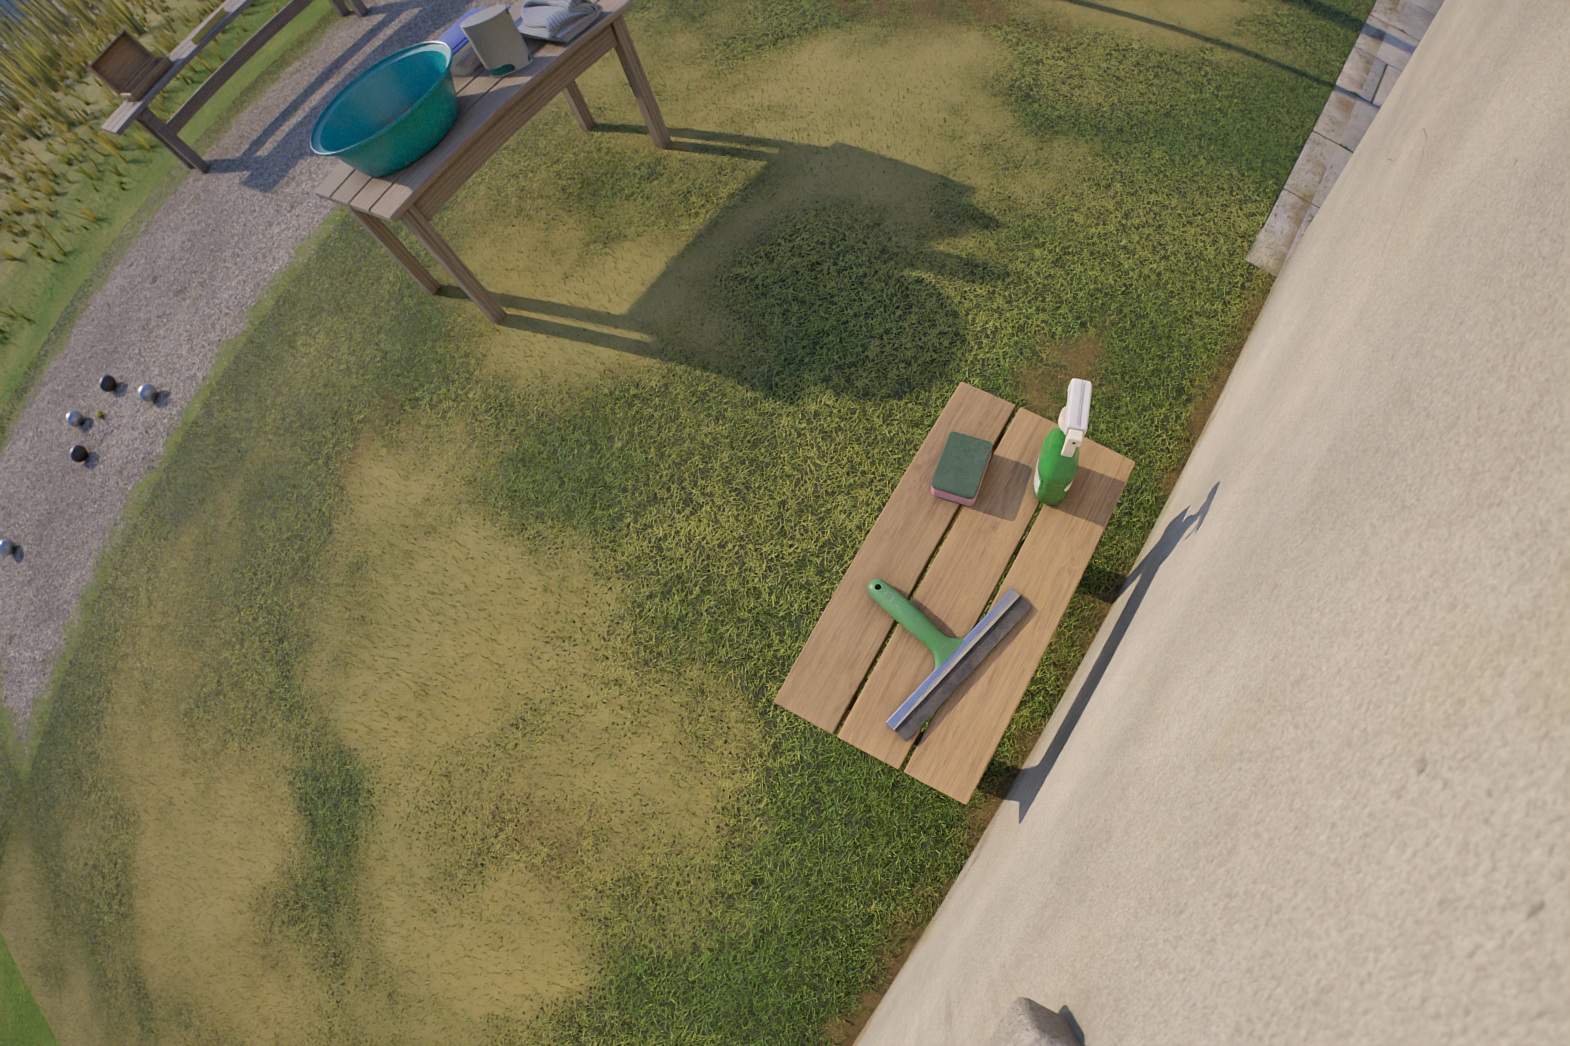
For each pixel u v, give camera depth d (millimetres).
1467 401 232
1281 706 292
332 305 1605
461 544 1431
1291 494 454
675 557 1411
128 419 1588
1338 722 230
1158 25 1745
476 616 1398
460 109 1126
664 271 1547
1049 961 413
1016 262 1534
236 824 1318
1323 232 991
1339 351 502
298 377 1553
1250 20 1767
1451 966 118
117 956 1246
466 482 1462
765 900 1285
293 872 1297
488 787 1330
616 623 1388
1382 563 255
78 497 1541
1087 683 1067
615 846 1306
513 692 1365
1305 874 198
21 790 1342
